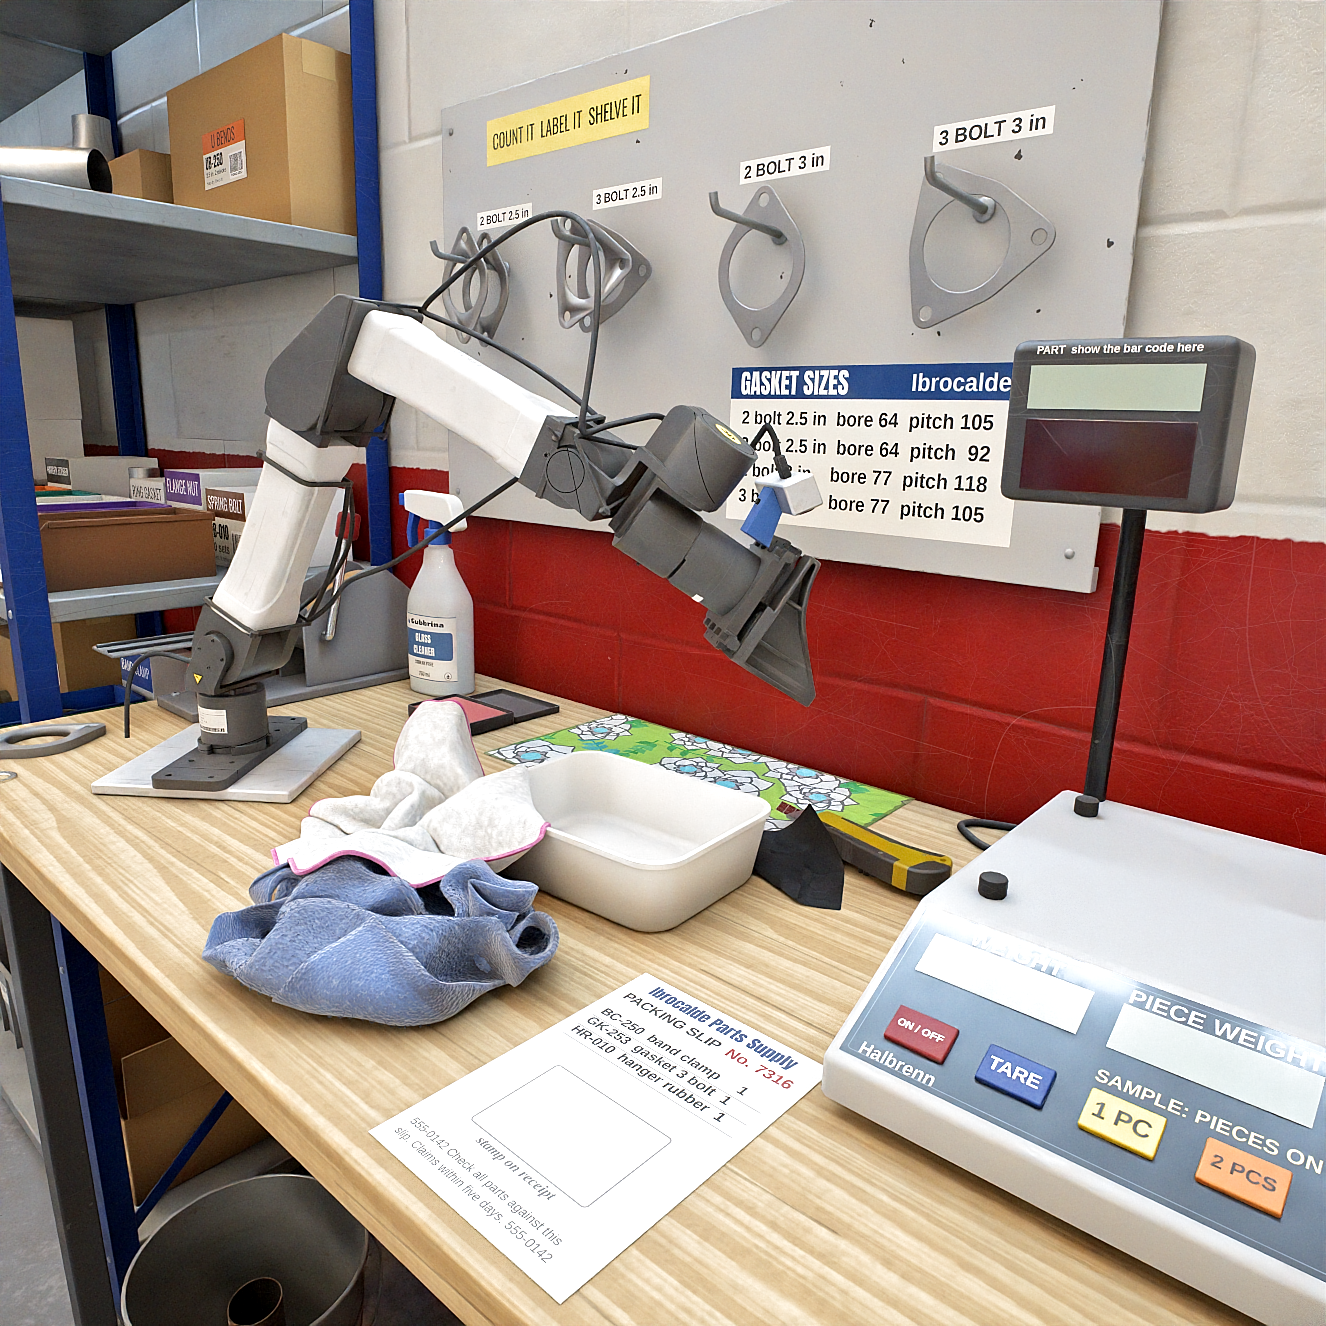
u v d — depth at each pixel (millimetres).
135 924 647
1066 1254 403
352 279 1386
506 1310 376
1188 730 751
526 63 1093
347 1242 1224
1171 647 749
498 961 579
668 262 984
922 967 502
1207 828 646
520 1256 396
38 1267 1392
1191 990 453
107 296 1759
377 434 853
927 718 899
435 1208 420
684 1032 549
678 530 720
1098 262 719
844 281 859
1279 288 662
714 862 676
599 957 627
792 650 762
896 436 851
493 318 1125
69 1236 1137
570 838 664
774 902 707
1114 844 617
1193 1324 370
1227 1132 397
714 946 644
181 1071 1376
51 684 1101
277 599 875
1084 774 811
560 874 687
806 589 735
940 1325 369
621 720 1134
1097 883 561
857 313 856
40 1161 1596
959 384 805
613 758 832
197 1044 556
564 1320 368
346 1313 1092
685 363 991
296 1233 1257
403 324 766
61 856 743
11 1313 1316
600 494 706
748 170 903
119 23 1627
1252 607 707
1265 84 647
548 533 1200
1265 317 671
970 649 860
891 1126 458
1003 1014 469
